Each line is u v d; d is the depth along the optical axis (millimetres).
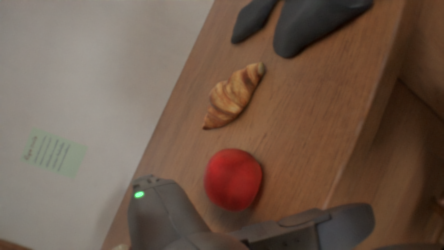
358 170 194
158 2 680
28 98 594
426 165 269
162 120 674
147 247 106
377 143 226
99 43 640
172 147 524
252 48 399
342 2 244
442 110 269
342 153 192
